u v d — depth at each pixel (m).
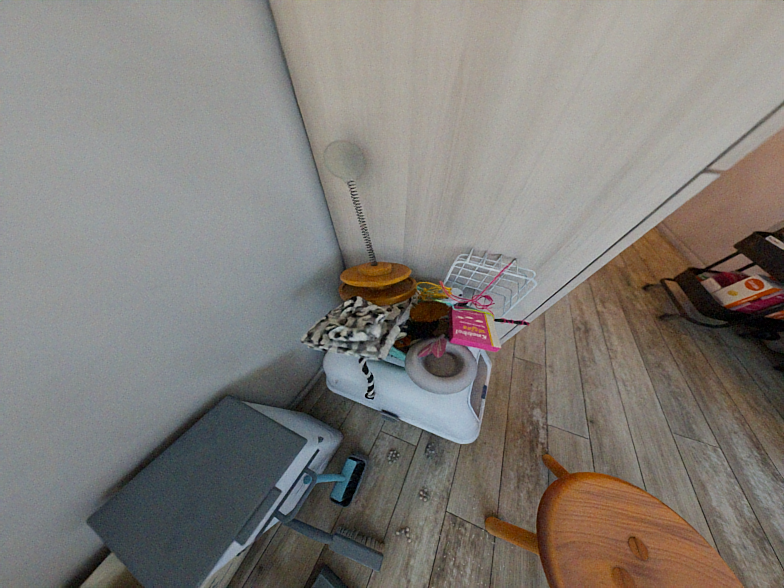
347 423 0.736
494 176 0.330
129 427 0.319
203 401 0.417
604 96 0.231
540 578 0.503
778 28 0.173
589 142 0.264
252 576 0.499
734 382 0.862
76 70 0.176
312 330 0.360
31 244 0.189
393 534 0.550
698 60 0.196
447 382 0.344
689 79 0.205
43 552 0.286
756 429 0.739
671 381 0.862
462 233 0.434
